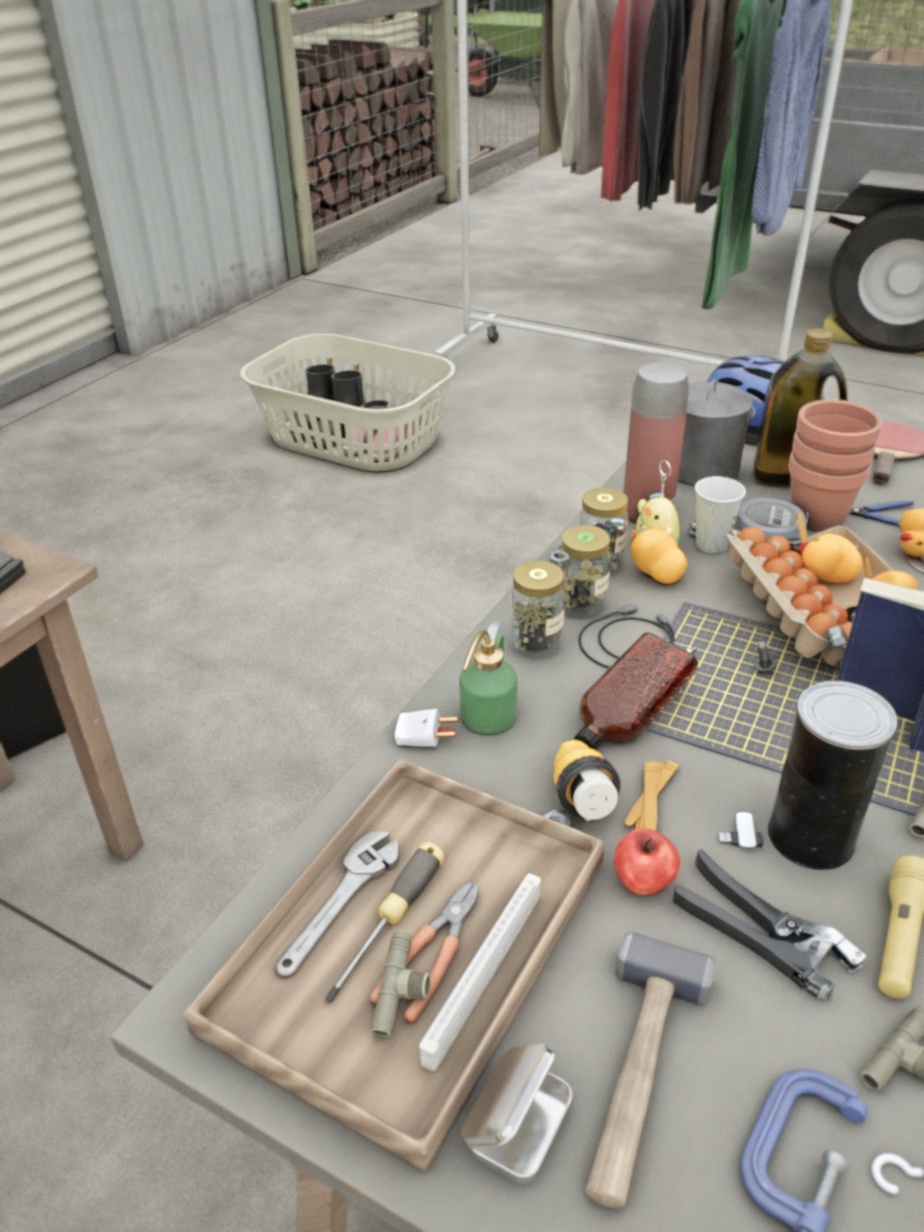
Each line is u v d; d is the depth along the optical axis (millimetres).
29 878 2115
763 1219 864
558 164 6918
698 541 1688
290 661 2673
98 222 4024
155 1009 1033
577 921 1109
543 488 3380
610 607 1570
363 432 3561
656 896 1134
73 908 2052
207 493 3393
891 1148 910
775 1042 993
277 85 4612
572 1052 988
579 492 3355
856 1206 871
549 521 3212
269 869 1174
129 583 2976
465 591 2914
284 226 4930
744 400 1820
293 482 3443
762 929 1097
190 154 4315
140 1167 1642
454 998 994
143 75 3987
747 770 1287
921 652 1287
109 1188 1617
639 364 4187
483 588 2924
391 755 1320
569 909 1089
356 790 1271
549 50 3361
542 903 1123
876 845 1187
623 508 1575
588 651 1485
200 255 4535
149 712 2522
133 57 3920
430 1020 1012
